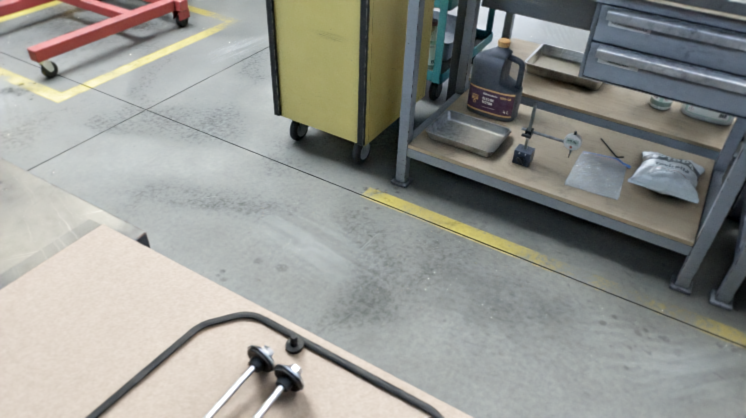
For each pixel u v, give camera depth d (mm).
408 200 2200
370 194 2219
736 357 1677
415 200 2201
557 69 2709
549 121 2327
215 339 413
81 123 2542
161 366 393
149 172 2277
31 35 3253
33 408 365
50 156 2337
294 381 369
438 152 2117
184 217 2072
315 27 2062
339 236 2024
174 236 1991
